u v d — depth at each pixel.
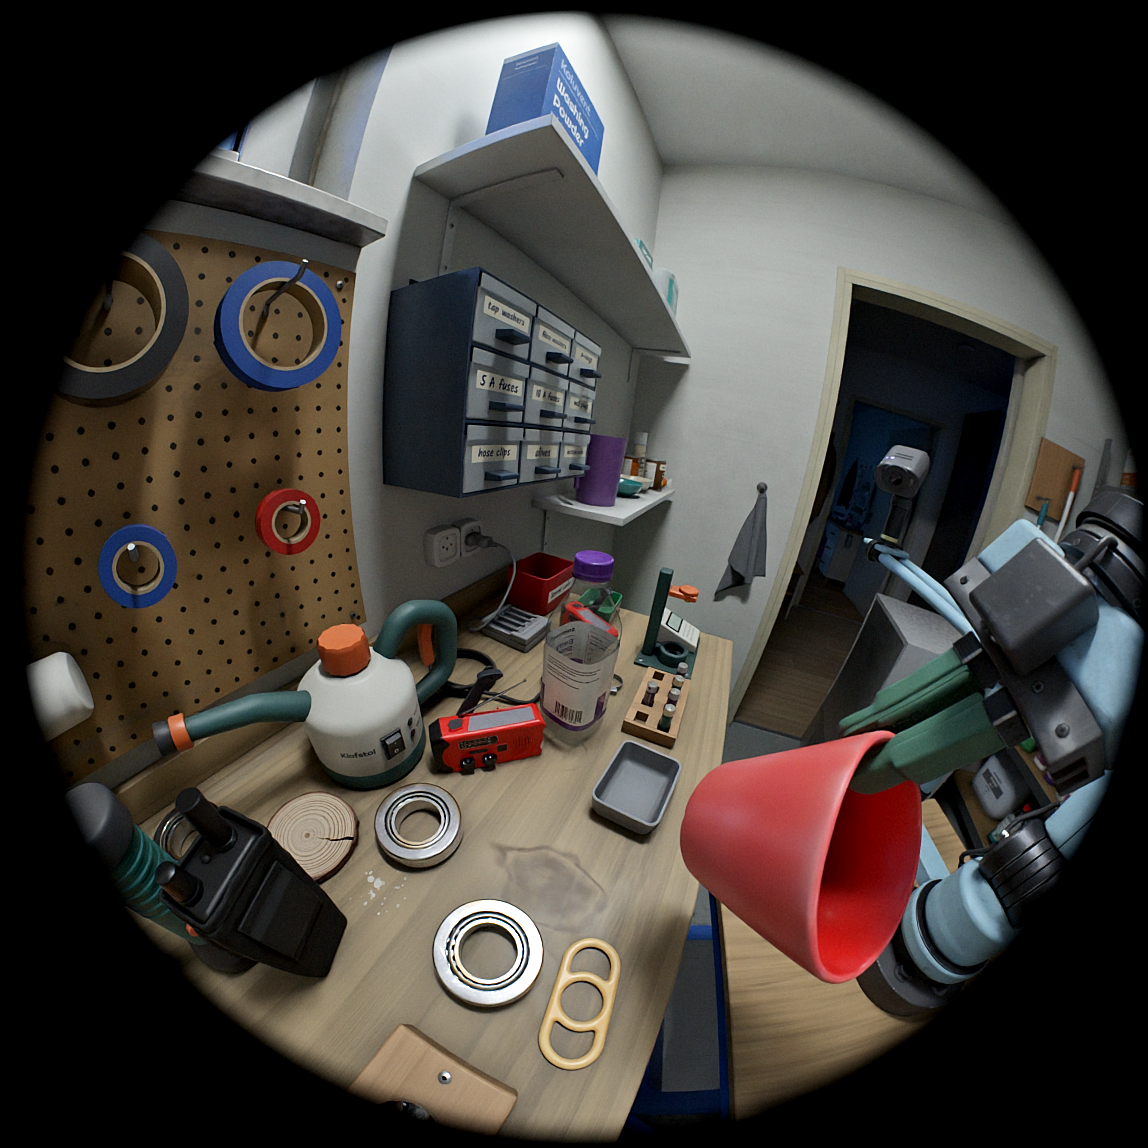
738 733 1.555
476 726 0.342
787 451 1.129
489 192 0.307
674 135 0.692
